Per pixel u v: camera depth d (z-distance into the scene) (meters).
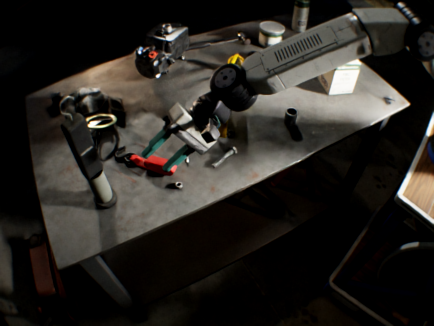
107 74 1.123
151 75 1.048
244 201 1.540
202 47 1.211
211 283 1.500
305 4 1.225
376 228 1.509
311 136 0.946
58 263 0.683
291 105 1.028
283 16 1.427
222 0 3.381
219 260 1.355
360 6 3.589
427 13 2.207
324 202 1.539
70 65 2.599
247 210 1.510
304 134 0.951
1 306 1.253
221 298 1.454
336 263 1.560
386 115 1.020
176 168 0.866
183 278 1.301
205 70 1.134
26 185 1.811
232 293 1.470
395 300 1.146
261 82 0.623
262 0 3.417
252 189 1.582
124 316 1.374
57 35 2.991
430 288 0.878
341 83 1.032
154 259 1.349
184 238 1.416
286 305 1.428
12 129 2.118
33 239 1.455
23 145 2.018
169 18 3.086
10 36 3.204
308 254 1.596
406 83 2.556
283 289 1.482
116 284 0.960
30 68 2.622
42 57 2.726
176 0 3.382
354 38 0.545
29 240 1.441
